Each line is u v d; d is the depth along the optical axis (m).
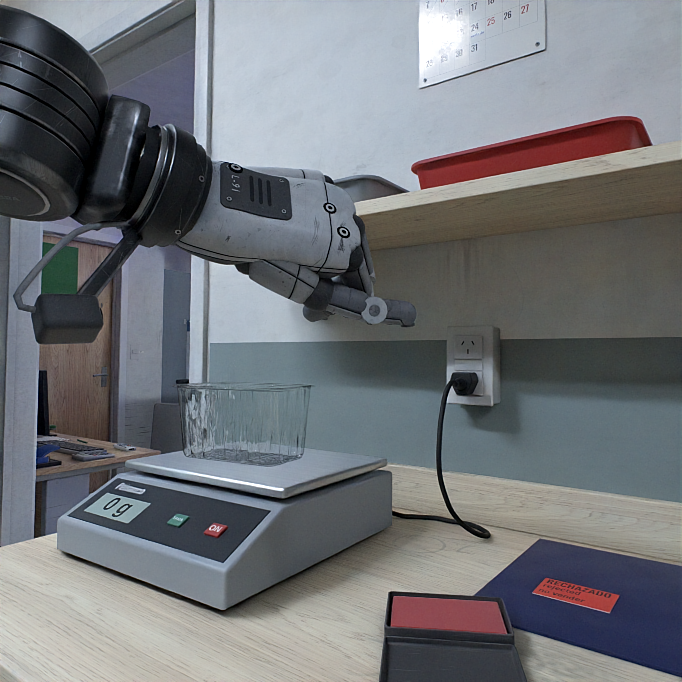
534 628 0.510
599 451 0.762
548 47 0.824
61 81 0.241
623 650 0.472
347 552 0.712
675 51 0.727
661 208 0.695
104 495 0.718
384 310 0.336
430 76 0.936
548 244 0.814
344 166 1.040
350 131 1.035
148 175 0.272
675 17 0.728
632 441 0.739
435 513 0.883
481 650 0.466
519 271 0.838
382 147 0.991
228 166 0.307
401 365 0.951
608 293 0.764
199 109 1.274
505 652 0.463
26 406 1.996
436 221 0.771
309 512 0.637
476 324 0.875
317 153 1.080
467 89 0.899
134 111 0.276
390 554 0.706
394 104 0.980
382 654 0.450
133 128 0.273
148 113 0.279
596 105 0.782
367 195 0.769
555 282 0.806
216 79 1.264
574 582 0.615
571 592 0.586
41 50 0.237
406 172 0.960
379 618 0.533
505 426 0.841
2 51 0.229
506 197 0.654
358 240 0.323
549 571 0.647
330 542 0.671
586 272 0.782
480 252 0.875
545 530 0.782
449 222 0.776
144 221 0.279
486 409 0.859
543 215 0.734
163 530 0.616
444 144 0.919
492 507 0.829
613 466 0.751
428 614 0.507
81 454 2.356
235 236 0.297
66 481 2.257
